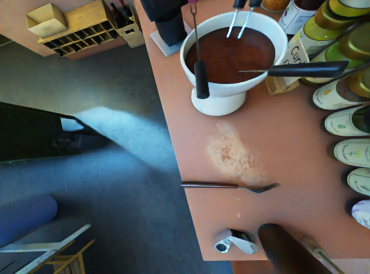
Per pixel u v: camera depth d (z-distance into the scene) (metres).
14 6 1.093
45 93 1.597
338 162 0.241
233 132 0.277
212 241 0.271
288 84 0.235
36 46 1.479
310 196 0.246
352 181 0.218
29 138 1.065
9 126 0.973
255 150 0.267
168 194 1.255
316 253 0.217
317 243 0.239
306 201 0.246
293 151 0.255
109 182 1.373
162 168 1.280
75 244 1.401
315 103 0.239
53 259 1.438
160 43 0.310
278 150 0.260
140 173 1.318
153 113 1.331
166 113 0.306
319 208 0.242
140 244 1.274
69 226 1.427
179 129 0.298
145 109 1.350
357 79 0.172
